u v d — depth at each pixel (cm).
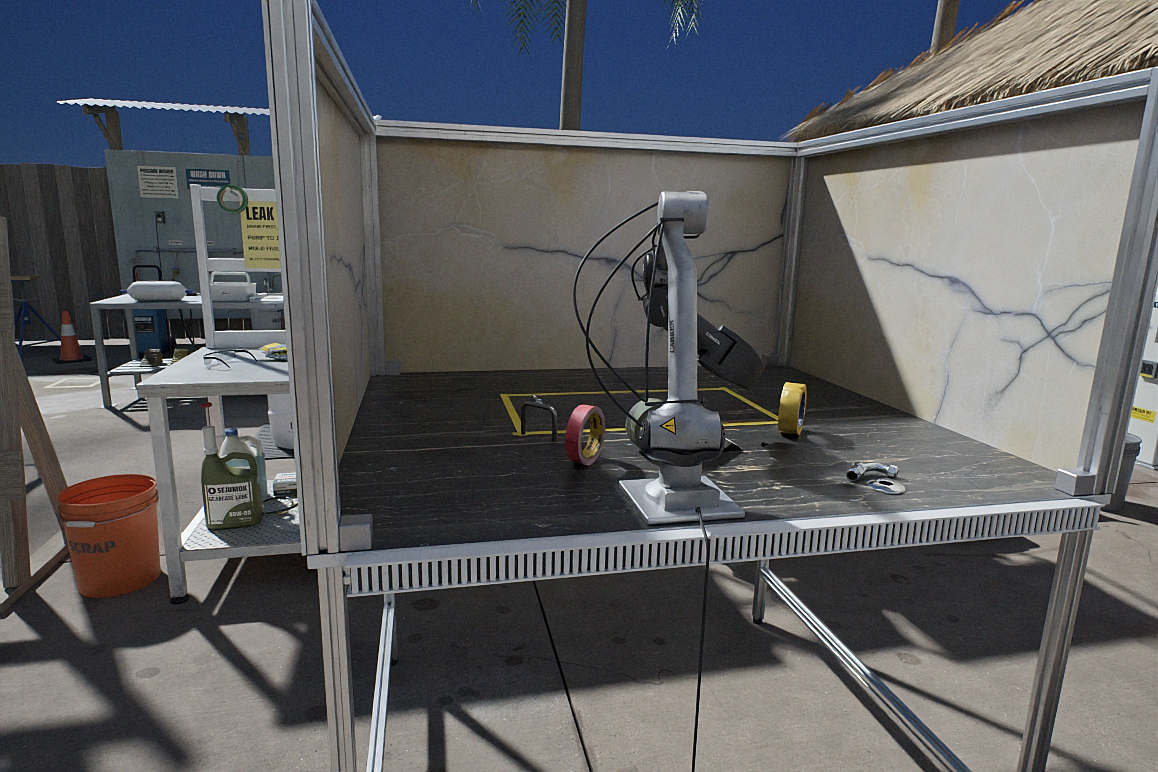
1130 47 473.1
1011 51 625.7
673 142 195.7
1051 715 126.3
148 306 478.7
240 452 274.4
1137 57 471.8
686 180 202.1
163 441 229.7
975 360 144.3
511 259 196.0
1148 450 413.6
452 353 198.2
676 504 102.0
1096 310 118.0
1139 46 436.3
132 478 263.3
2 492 236.9
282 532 254.5
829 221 195.1
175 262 693.7
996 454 135.5
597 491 111.7
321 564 88.7
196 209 273.8
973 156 143.4
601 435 126.9
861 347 182.2
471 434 140.2
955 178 148.5
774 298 216.7
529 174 191.9
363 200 180.3
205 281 280.2
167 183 681.3
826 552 102.0
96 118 631.1
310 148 77.8
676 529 99.1
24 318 654.8
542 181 193.1
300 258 80.8
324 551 89.2
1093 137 117.7
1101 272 116.9
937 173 153.6
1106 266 116.0
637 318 208.2
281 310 699.2
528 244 196.1
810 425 152.6
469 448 131.4
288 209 78.7
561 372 201.4
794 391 141.3
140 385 222.7
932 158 155.0
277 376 238.5
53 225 690.0
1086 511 111.7
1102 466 114.3
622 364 210.4
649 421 104.3
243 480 254.1
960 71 650.1
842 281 189.7
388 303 191.2
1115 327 111.6
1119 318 111.0
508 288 197.6
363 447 130.5
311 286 81.0
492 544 93.0
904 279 165.1
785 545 100.3
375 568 87.3
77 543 238.9
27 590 247.8
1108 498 116.1
